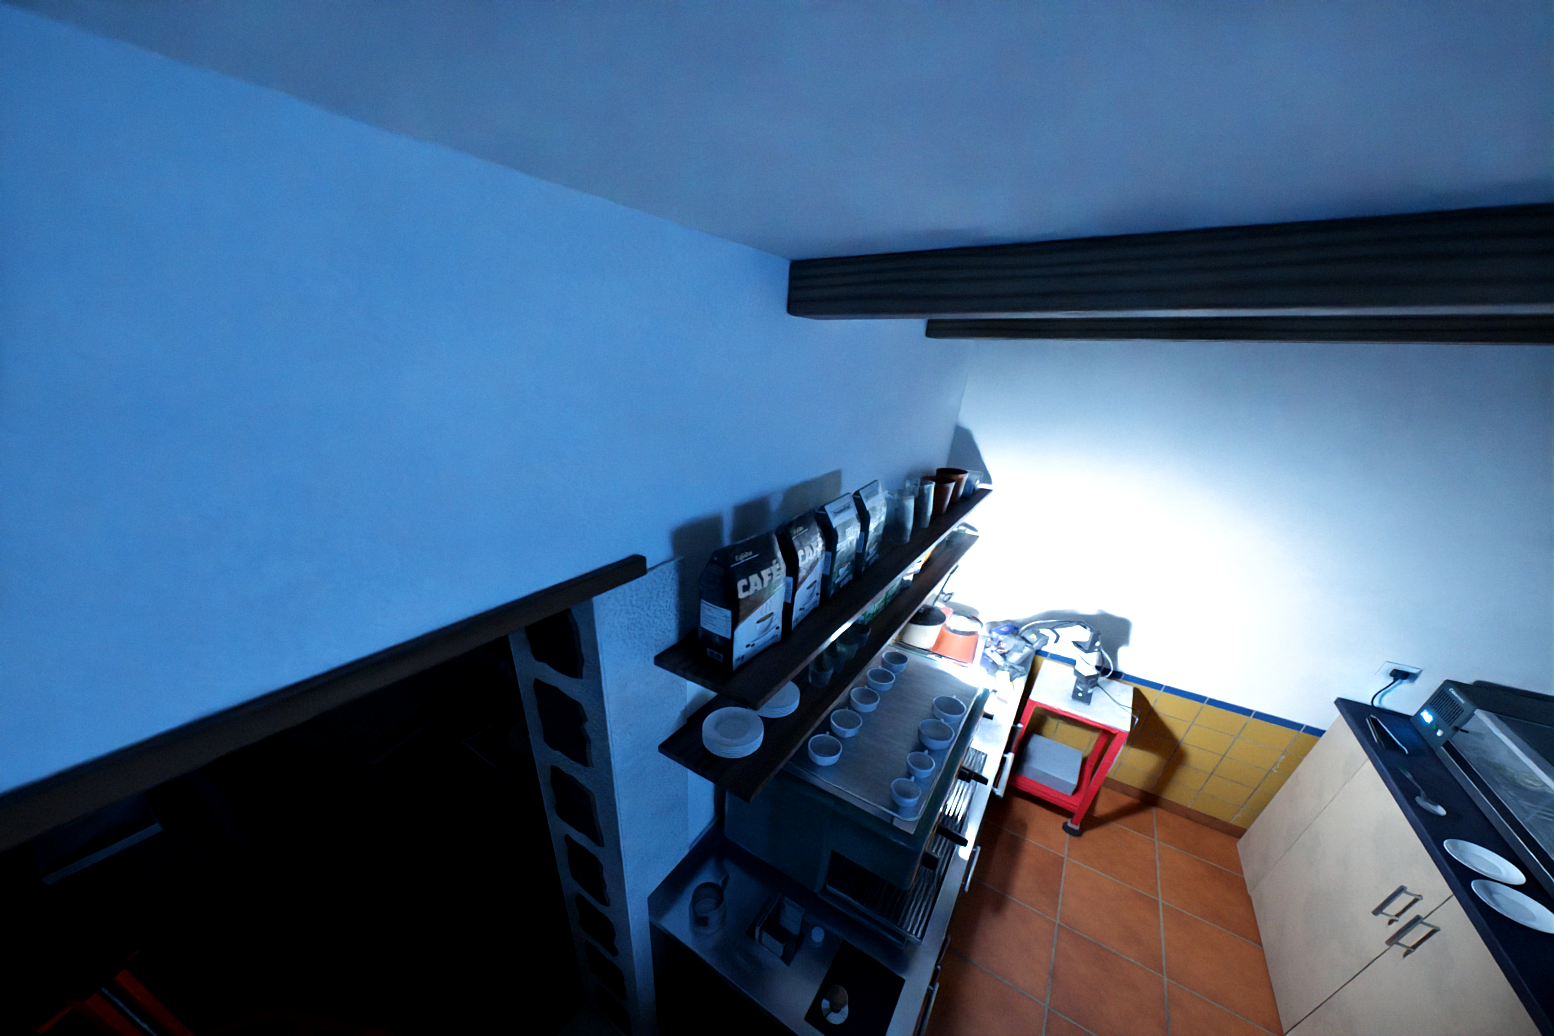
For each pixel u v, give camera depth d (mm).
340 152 405
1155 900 2037
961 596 2642
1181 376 1863
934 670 1603
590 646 822
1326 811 1804
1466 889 1219
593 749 953
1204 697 2192
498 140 439
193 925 1836
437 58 317
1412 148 395
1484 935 1135
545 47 302
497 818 1875
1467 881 1238
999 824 2351
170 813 1870
